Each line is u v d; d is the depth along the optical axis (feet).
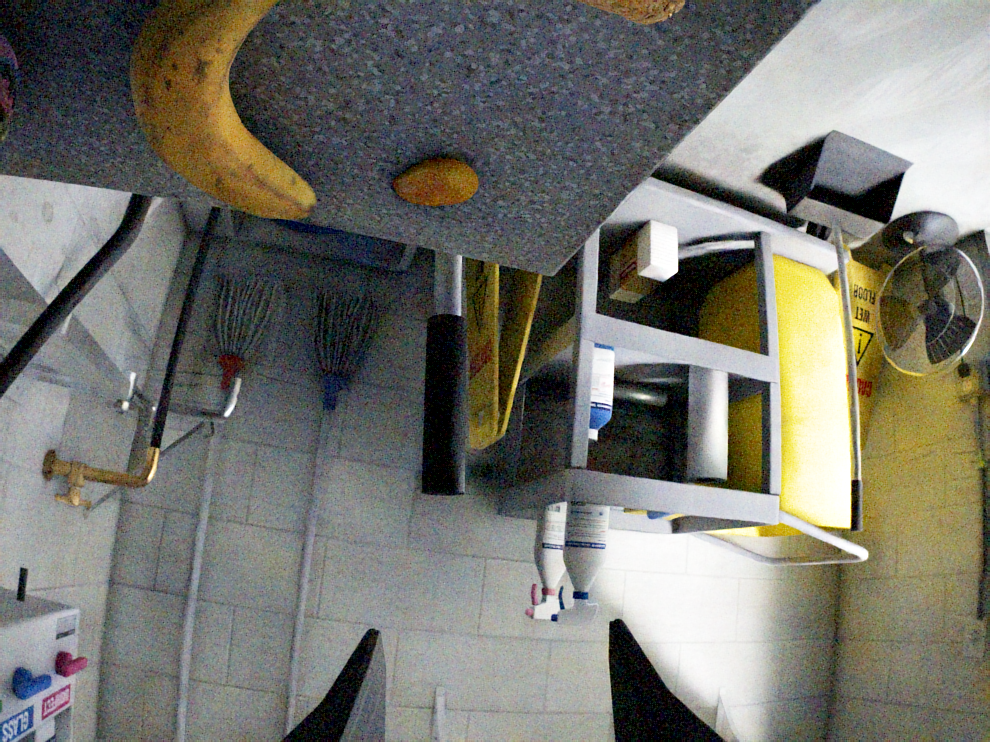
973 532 4.914
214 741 4.385
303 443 5.232
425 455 1.513
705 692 5.703
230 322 5.289
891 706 5.270
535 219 0.985
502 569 5.456
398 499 5.350
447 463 1.487
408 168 0.861
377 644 0.449
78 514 3.652
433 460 1.493
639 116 0.727
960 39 3.229
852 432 4.553
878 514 6.181
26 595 2.397
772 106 4.390
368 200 0.973
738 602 6.046
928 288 5.300
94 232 3.198
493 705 5.124
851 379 4.664
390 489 5.352
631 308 6.504
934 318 5.030
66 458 3.347
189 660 4.391
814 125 4.488
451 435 1.507
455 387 1.542
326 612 4.941
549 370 5.613
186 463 4.899
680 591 5.890
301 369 5.378
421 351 5.734
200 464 4.933
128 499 4.679
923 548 5.473
